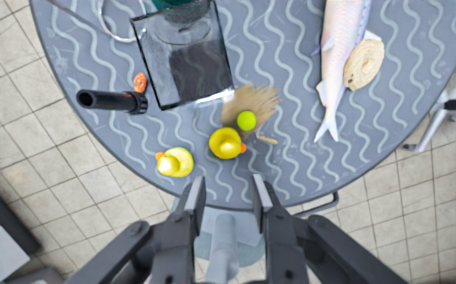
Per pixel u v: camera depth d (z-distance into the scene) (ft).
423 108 0.734
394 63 0.685
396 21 0.646
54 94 2.610
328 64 0.626
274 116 0.736
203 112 0.728
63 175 2.967
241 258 2.269
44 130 2.755
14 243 2.899
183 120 0.736
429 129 2.469
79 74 0.682
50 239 3.322
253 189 0.358
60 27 0.638
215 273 1.291
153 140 0.758
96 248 3.392
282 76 0.693
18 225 3.165
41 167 2.923
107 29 0.629
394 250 3.495
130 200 3.114
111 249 0.205
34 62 2.489
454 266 3.629
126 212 3.180
